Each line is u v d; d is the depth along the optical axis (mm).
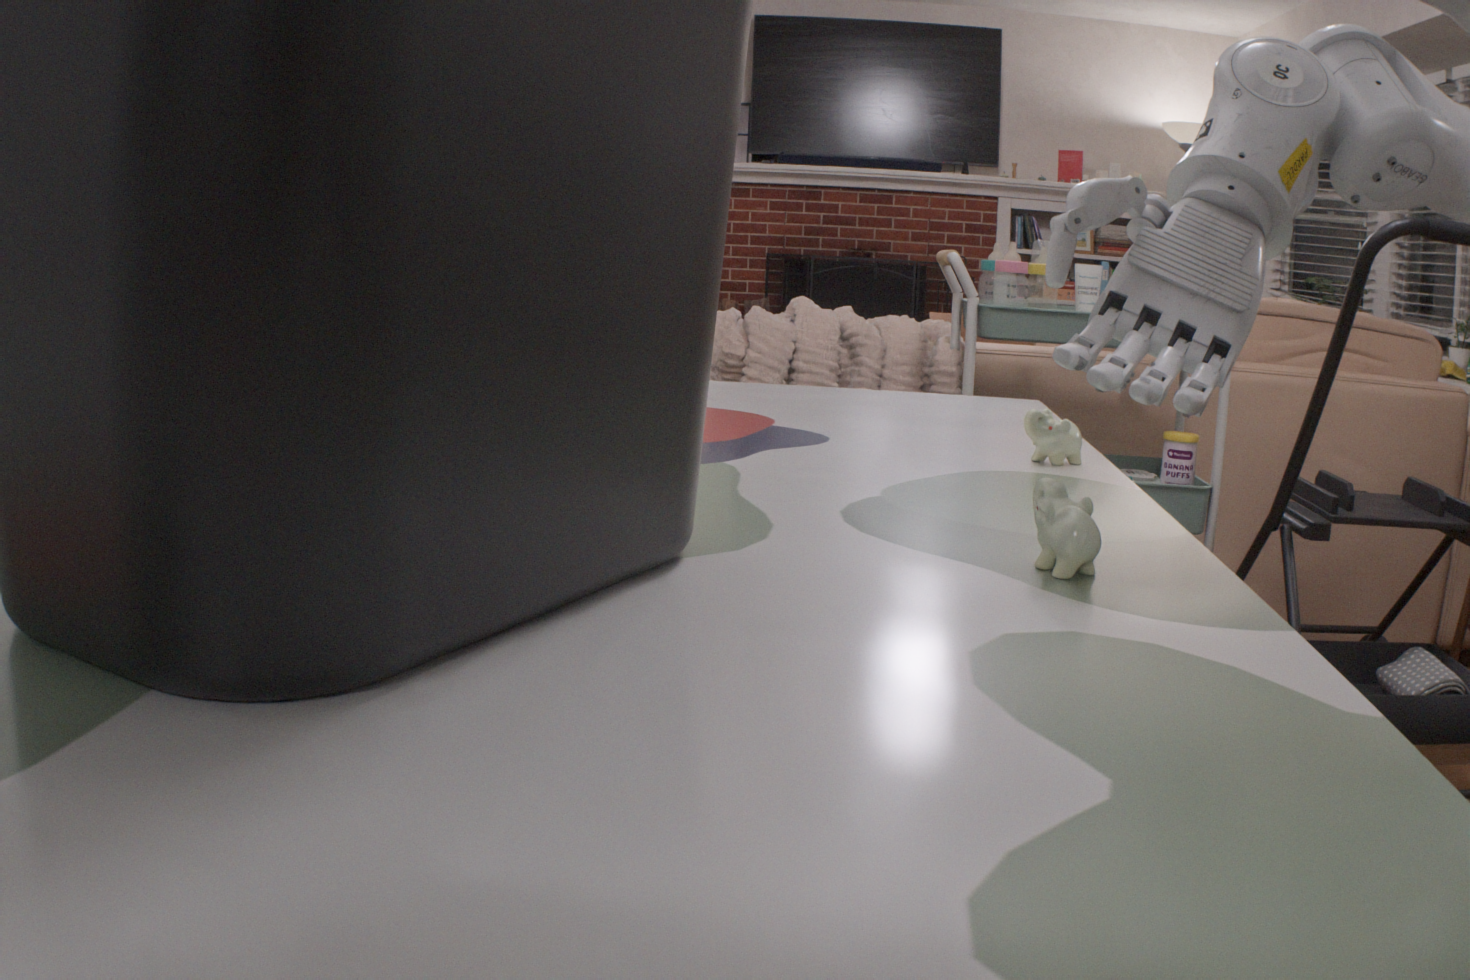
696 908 254
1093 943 239
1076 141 6846
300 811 284
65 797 274
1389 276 5915
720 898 258
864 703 382
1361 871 263
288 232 311
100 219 309
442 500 379
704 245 505
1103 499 738
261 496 328
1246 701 386
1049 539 548
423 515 371
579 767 324
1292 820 294
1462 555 2495
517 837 282
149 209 302
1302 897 253
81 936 214
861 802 310
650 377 485
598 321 442
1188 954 233
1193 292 590
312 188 311
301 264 316
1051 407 2423
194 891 240
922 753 343
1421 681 1811
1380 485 2458
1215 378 570
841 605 490
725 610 477
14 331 341
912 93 6711
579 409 442
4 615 411
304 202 311
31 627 371
